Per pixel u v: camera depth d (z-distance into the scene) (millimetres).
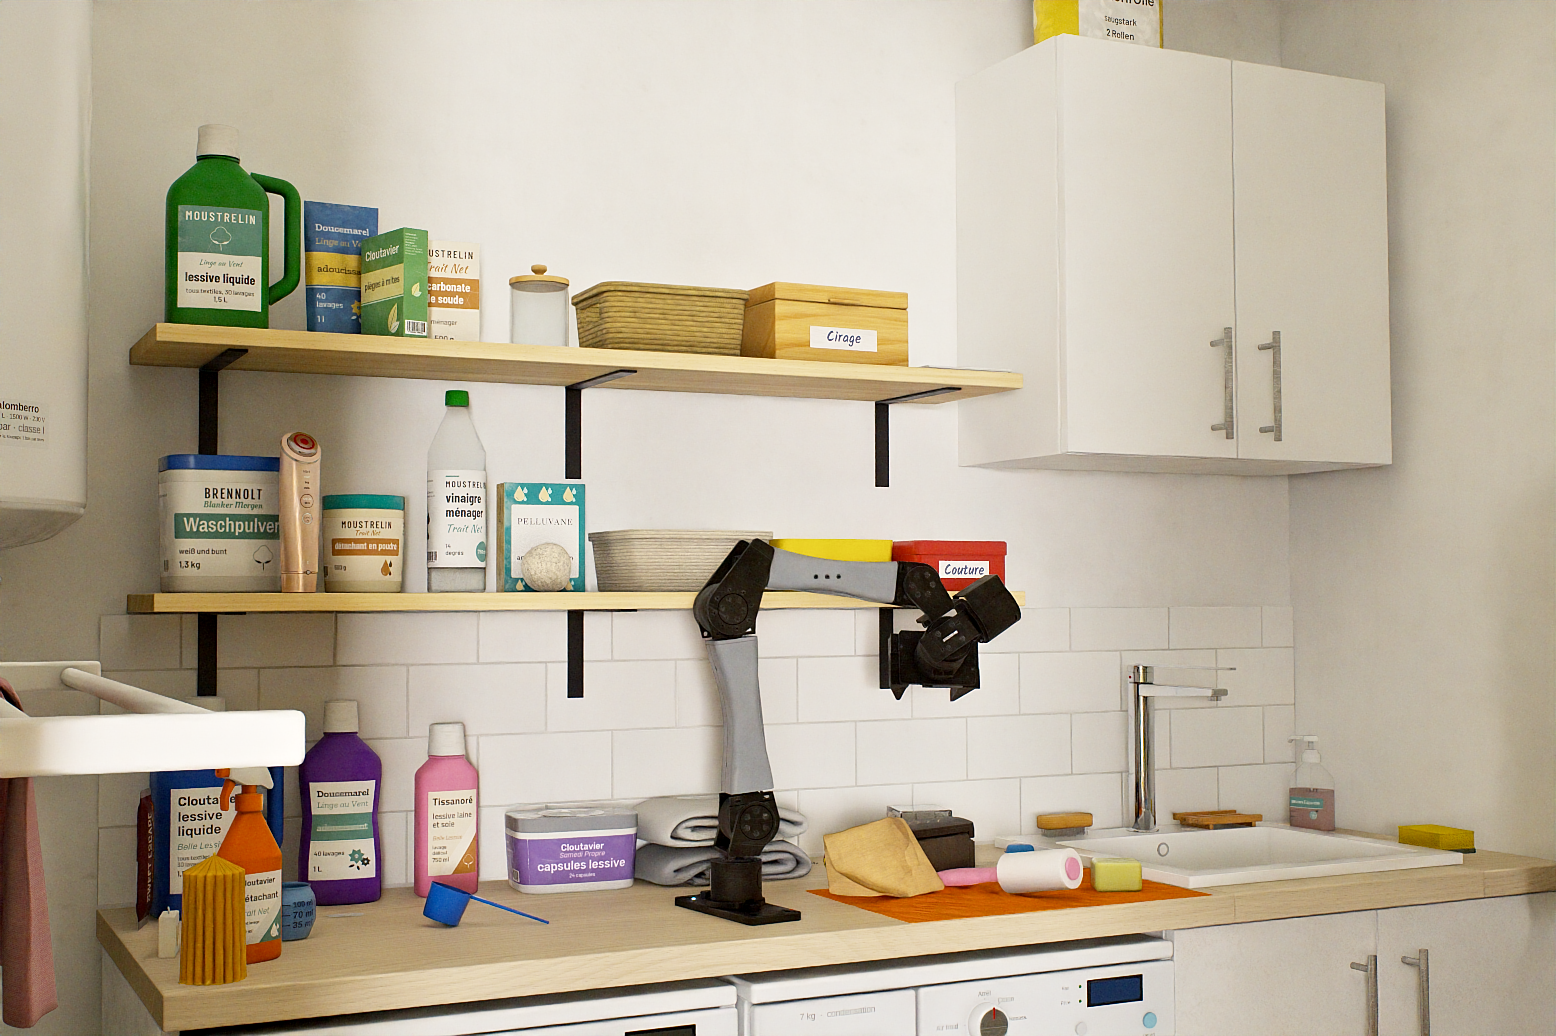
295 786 2492
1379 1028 2572
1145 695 2968
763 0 2864
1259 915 2469
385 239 2383
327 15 2564
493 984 2005
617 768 2696
